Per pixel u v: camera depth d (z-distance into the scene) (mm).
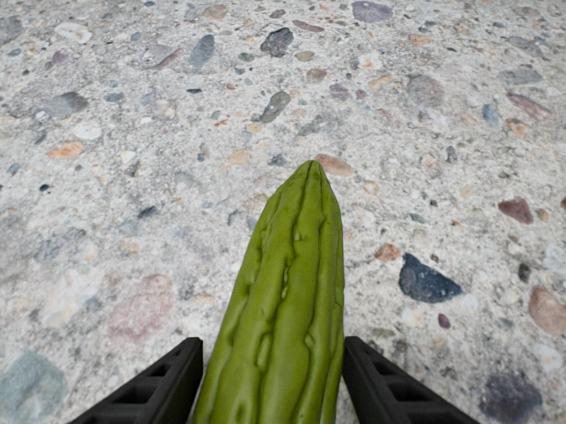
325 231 94
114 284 116
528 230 129
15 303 112
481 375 100
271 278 80
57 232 127
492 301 113
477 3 232
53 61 190
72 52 195
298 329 72
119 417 54
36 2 230
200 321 109
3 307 111
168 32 207
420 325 108
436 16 220
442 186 140
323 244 91
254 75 183
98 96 172
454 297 114
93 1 231
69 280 117
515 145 154
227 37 204
